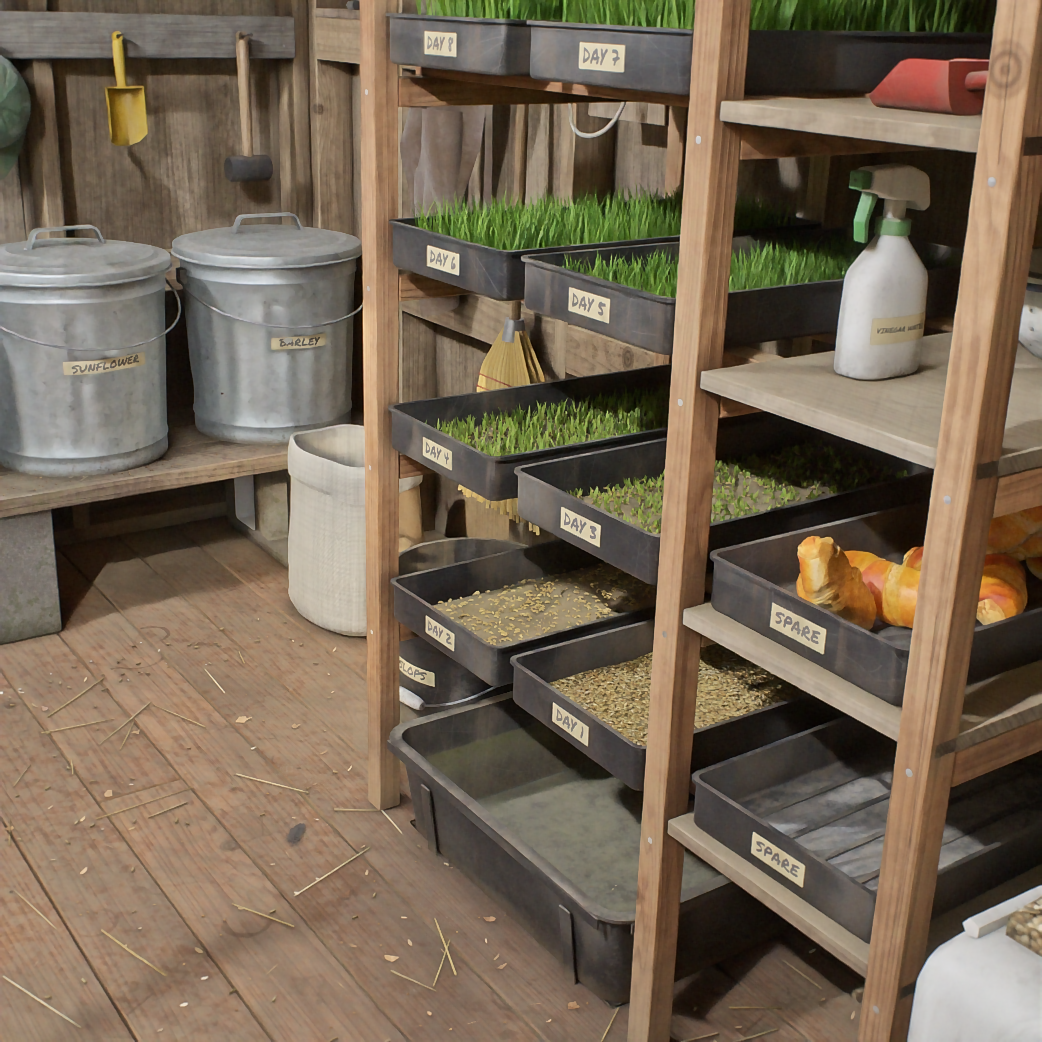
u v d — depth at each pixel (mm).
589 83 1497
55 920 1949
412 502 2784
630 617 1994
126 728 2456
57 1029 1746
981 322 1124
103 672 2654
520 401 2115
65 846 2115
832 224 2030
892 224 1367
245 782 2301
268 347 2927
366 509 2079
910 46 1533
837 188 2014
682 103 1491
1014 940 1054
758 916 1904
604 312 1541
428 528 3283
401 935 1939
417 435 1937
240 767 2344
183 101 3176
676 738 1571
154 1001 1799
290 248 2899
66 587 3021
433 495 3262
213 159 3255
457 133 2658
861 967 1378
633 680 1886
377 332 1963
